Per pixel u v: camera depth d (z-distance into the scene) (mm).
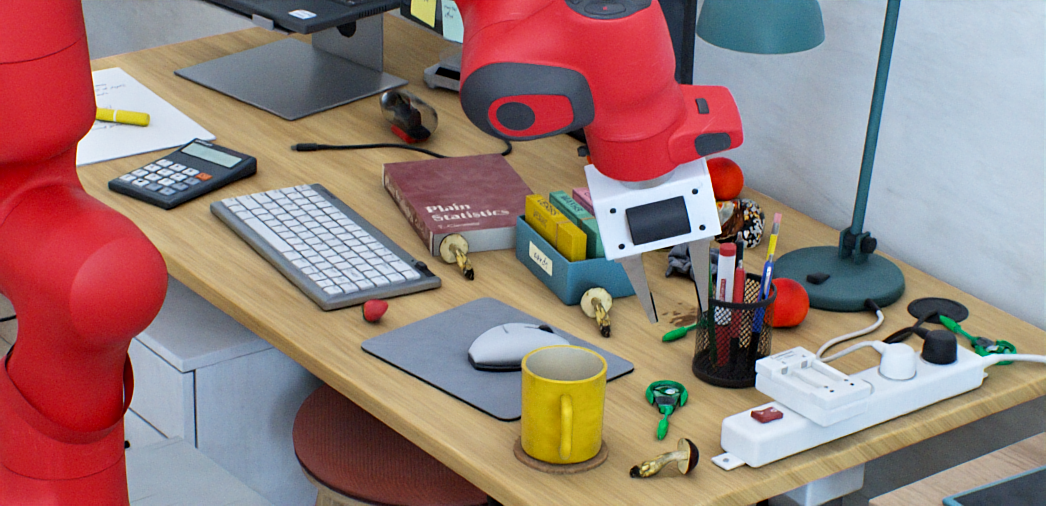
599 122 2147
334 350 2707
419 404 2599
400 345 2713
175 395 3075
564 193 2912
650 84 2116
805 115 3110
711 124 2173
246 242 2957
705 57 3239
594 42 2085
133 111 3276
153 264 2056
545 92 2102
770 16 2549
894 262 2955
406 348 2707
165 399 3099
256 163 3140
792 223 3051
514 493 2442
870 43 2989
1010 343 2737
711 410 2604
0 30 1981
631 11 2080
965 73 2874
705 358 2707
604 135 2156
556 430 2462
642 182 2204
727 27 2562
